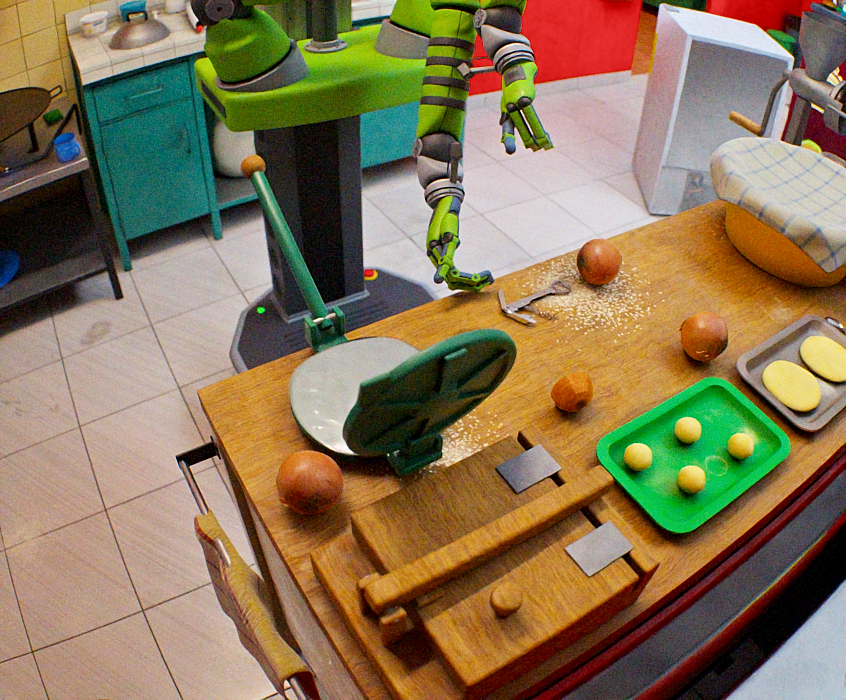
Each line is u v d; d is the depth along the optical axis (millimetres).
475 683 566
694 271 1155
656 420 883
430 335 1012
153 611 1530
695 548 757
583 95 3851
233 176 2675
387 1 2335
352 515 691
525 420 899
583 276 1096
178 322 2296
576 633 646
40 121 2202
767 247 1128
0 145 2077
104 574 1589
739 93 2435
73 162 1937
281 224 962
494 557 658
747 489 799
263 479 817
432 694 589
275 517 779
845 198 1152
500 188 2990
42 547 1623
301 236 1754
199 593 1580
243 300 2388
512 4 1009
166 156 2294
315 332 928
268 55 1149
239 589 777
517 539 650
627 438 862
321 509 753
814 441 877
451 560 617
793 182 1185
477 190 2970
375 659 616
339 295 1954
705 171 2704
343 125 1607
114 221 2335
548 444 760
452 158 1052
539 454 747
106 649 1436
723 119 2527
